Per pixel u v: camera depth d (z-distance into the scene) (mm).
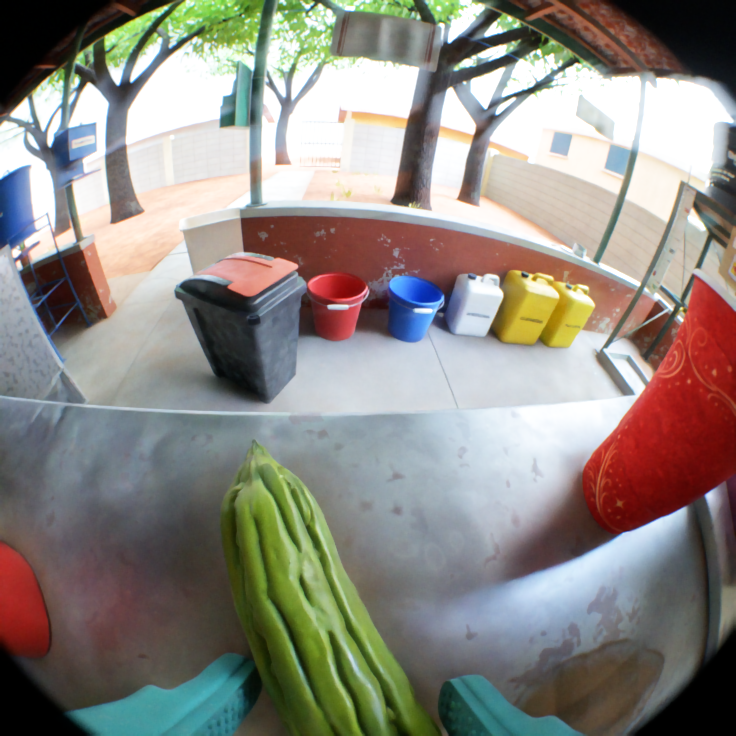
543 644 53
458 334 1503
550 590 70
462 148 6538
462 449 115
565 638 53
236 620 59
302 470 101
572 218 4350
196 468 95
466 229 1252
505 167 6221
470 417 127
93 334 1227
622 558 73
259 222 1149
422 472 106
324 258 1337
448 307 1543
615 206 1100
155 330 1297
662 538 74
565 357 1528
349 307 1213
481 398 1200
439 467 108
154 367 1115
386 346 1374
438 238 1298
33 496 59
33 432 80
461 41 1458
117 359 1117
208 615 58
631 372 1500
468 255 1376
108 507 73
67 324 1272
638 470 67
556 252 1338
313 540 61
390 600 71
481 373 1316
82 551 56
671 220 770
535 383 1314
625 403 148
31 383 551
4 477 53
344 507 93
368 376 1222
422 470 106
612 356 1570
